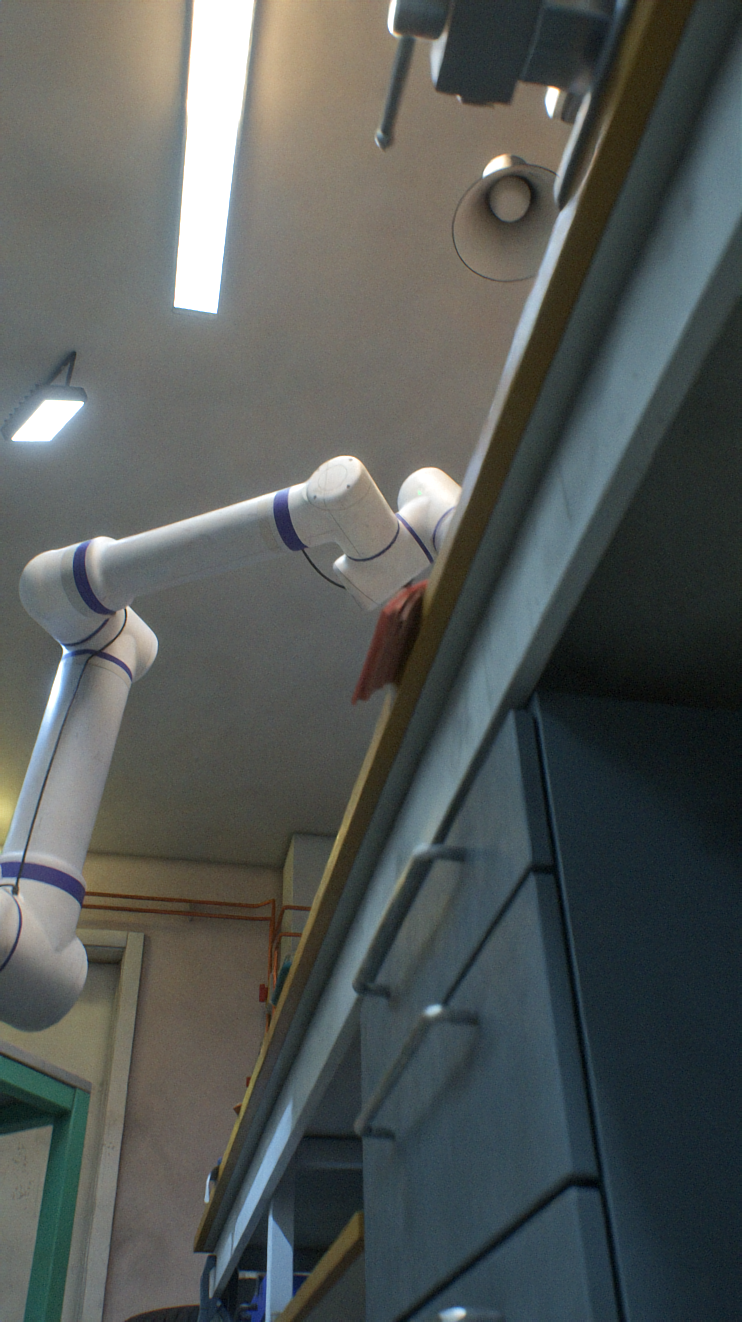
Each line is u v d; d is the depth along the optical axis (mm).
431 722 1064
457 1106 862
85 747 1891
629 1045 686
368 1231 1115
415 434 2771
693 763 830
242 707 3639
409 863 930
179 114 2167
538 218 1404
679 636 969
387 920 1003
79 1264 3616
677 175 638
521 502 846
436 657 989
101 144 2211
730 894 766
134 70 2105
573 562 744
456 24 642
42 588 1924
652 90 613
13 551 3078
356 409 2710
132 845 4320
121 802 4080
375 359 2599
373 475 2873
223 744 3800
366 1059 1208
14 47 2074
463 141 2211
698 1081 681
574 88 668
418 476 1870
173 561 1842
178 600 3236
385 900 1198
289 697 3599
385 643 980
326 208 2314
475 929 863
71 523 2997
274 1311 1863
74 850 1809
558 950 720
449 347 2576
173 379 2639
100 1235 3566
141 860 4380
